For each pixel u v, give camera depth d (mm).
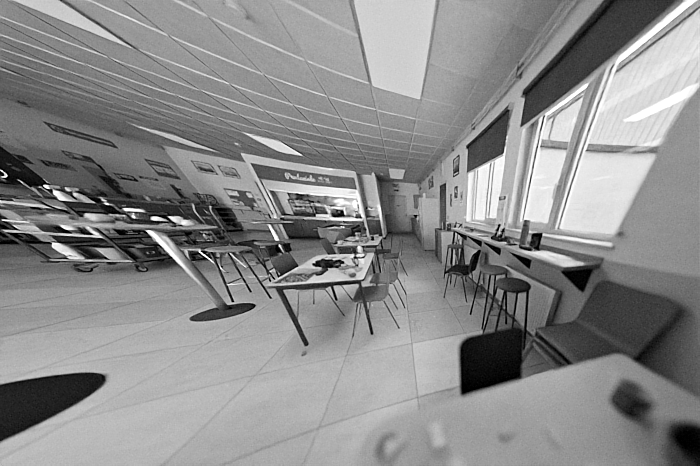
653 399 605
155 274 3610
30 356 1937
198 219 7334
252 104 3208
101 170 6337
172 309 2566
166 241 2112
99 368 1774
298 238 7888
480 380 964
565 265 1230
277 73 2397
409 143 4004
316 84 2442
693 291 955
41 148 5782
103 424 1382
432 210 5881
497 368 984
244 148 5904
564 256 1450
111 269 3742
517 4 1518
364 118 3078
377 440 543
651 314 1045
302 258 5039
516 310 2202
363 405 1354
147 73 3098
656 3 1054
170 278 3471
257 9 1772
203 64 2572
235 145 5765
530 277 1926
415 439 545
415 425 578
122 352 1920
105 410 1458
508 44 1763
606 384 739
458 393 1450
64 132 6109
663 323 1005
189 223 2139
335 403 1370
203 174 8051
